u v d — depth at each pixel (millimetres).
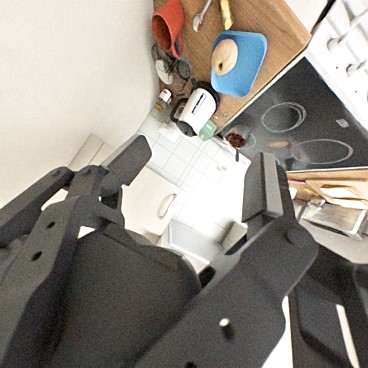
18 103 231
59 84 271
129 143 70
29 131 271
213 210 886
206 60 421
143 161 85
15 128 247
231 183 907
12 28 181
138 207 477
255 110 492
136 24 353
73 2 221
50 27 213
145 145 83
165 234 527
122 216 66
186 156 824
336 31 299
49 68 242
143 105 649
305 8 293
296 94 369
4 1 165
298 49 285
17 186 314
